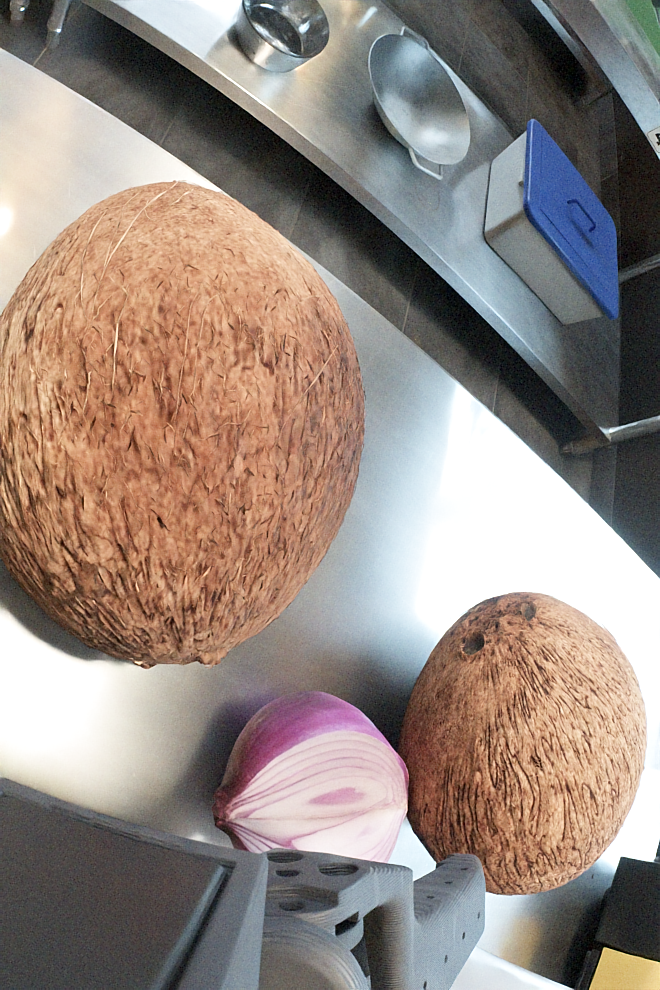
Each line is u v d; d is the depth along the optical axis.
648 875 0.338
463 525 0.321
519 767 0.195
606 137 2.268
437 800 0.212
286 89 1.032
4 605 0.186
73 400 0.110
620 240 2.036
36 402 0.111
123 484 0.113
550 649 0.210
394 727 0.281
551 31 2.243
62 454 0.111
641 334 1.829
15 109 0.197
